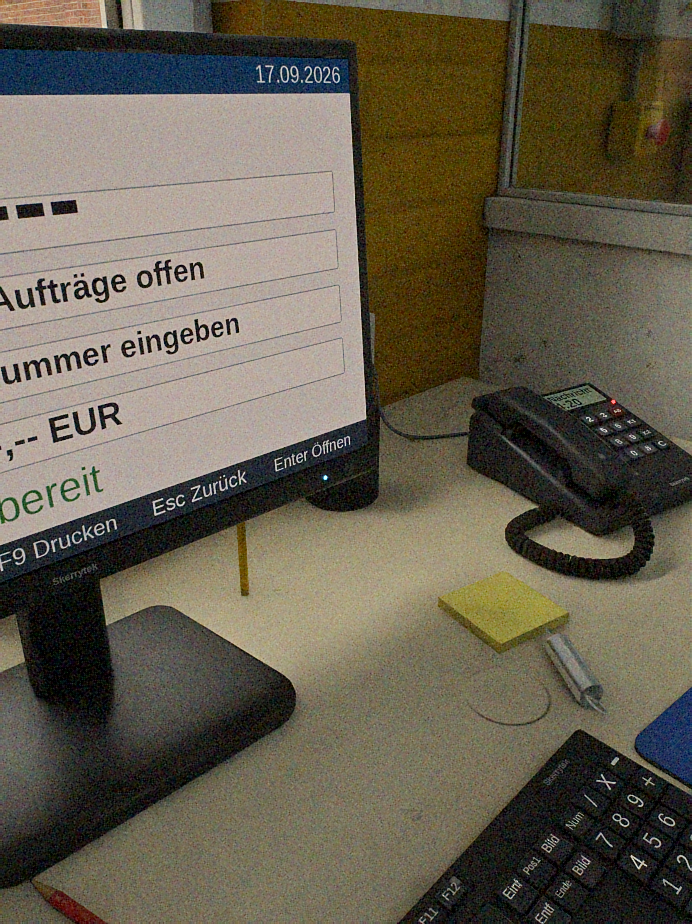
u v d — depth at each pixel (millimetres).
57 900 432
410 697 587
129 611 682
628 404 1103
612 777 492
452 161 1072
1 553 480
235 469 583
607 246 1056
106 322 490
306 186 567
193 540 574
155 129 483
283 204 557
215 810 495
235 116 517
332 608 687
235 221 535
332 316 611
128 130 472
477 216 1146
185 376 537
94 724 543
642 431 915
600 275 1075
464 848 471
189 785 513
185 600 696
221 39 499
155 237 499
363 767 527
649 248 1000
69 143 451
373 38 912
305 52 541
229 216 531
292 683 601
